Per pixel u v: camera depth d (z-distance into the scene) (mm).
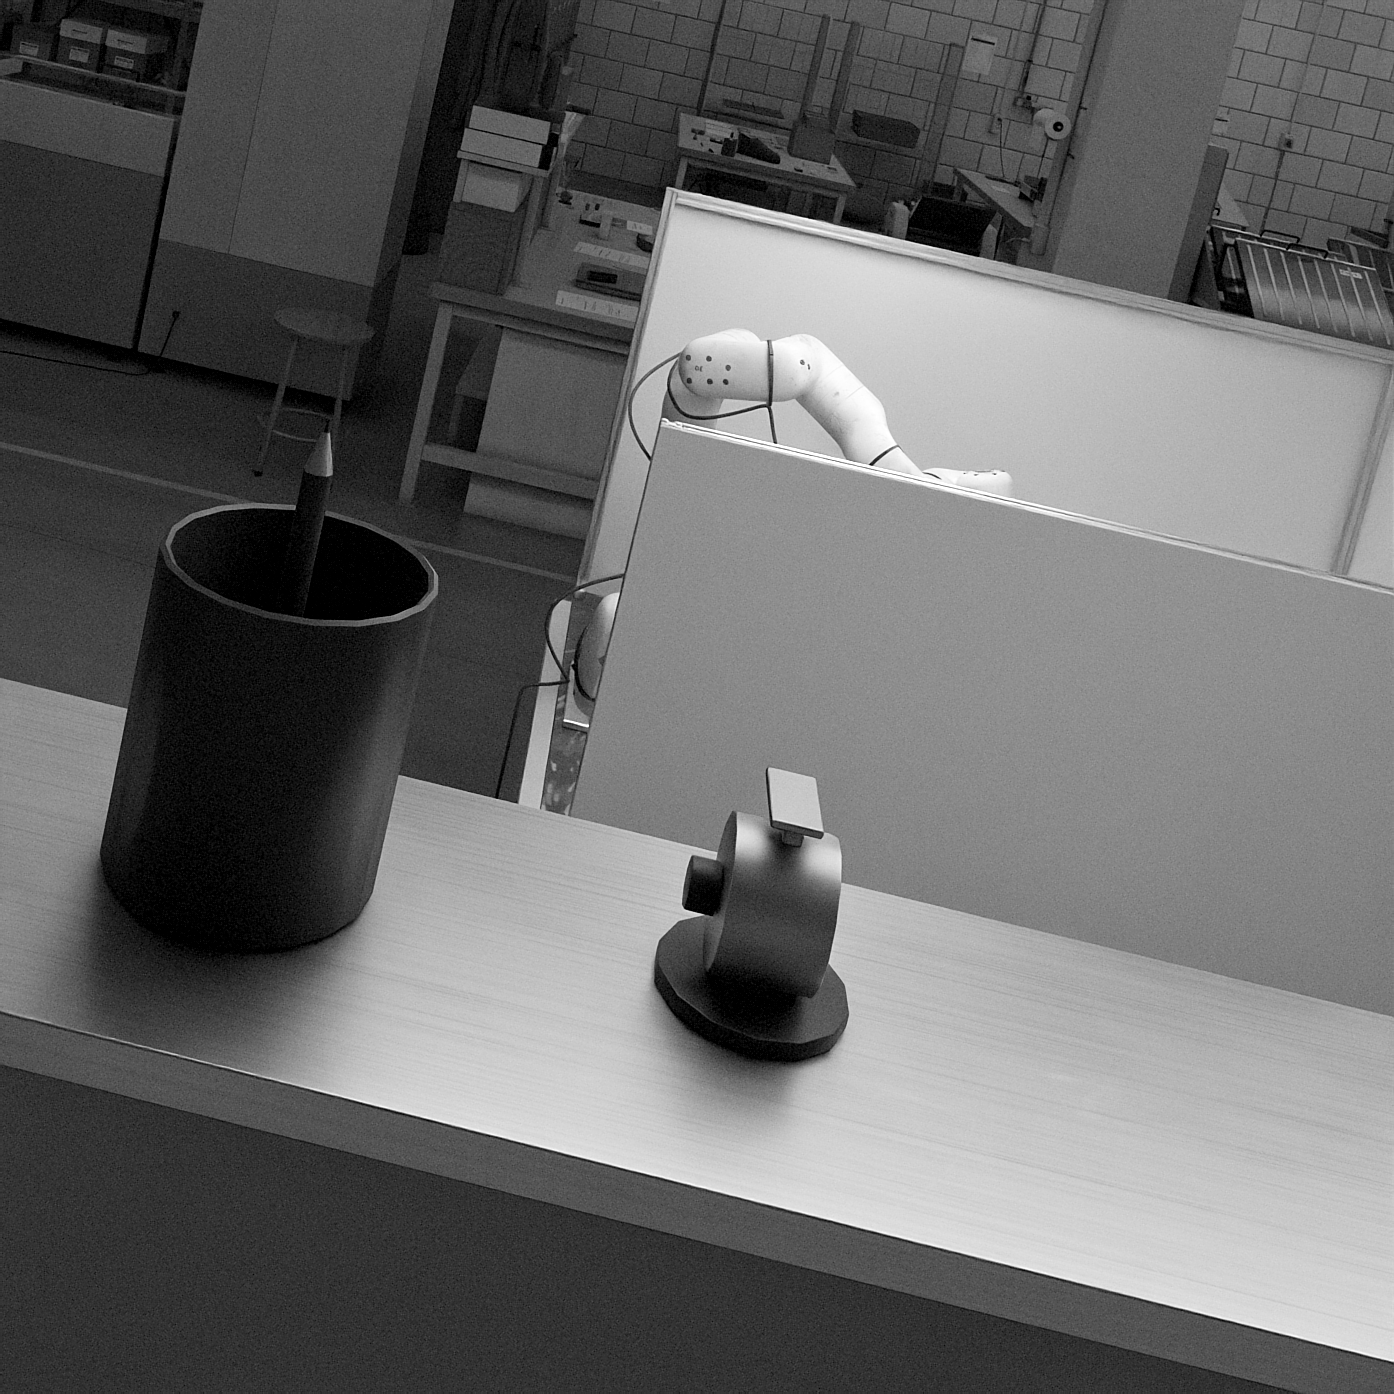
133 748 479
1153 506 2879
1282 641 1447
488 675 4274
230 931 467
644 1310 434
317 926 478
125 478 5029
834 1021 487
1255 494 2867
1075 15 12798
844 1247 418
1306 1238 449
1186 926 1481
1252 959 1481
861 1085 471
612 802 1497
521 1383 439
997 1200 437
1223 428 2857
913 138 12262
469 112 9373
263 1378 444
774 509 1458
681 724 1485
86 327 6040
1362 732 1452
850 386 2339
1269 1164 476
